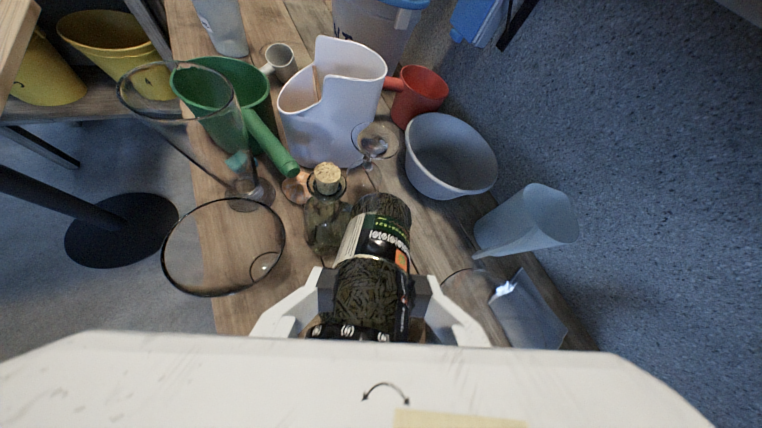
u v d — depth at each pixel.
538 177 0.402
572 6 0.294
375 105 0.293
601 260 0.353
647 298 0.316
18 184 0.581
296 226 0.327
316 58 0.279
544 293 0.411
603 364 0.065
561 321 0.393
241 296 0.267
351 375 0.054
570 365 0.064
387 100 0.545
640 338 0.338
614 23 0.266
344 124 0.296
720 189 0.235
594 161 0.323
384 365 0.057
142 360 0.051
